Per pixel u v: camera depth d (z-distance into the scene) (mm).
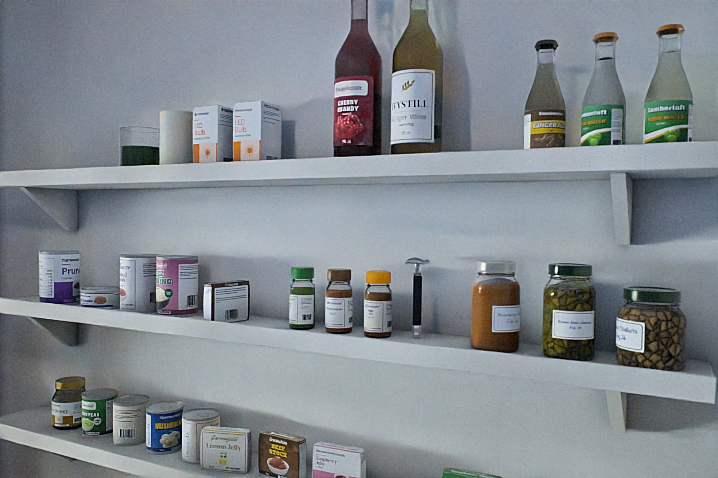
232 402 1189
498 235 944
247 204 1163
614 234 868
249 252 1163
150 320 1068
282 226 1127
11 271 1495
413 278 947
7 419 1335
